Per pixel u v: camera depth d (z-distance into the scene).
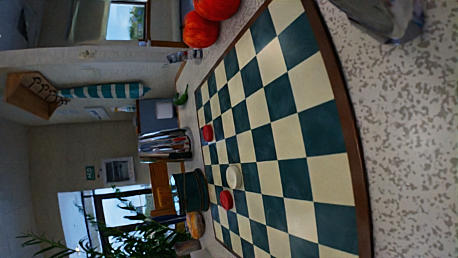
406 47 0.084
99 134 2.743
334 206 0.130
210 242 0.431
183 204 0.389
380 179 0.103
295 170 0.169
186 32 0.290
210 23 0.291
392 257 0.088
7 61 0.808
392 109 0.095
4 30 1.560
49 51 0.941
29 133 2.248
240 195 0.268
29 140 2.232
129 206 0.852
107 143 2.774
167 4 3.671
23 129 2.111
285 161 0.181
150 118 1.962
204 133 0.366
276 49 0.183
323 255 0.135
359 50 0.112
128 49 1.168
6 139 1.691
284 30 0.170
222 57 0.296
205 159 0.398
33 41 2.325
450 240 0.060
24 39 2.053
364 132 0.114
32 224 1.944
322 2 0.133
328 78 0.132
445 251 0.061
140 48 1.204
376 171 0.105
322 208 0.140
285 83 0.176
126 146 2.894
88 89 1.335
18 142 1.955
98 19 3.082
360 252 0.105
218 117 0.323
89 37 2.968
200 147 0.442
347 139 0.121
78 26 2.903
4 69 0.817
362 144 0.115
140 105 1.940
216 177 0.348
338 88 0.125
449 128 0.066
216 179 0.349
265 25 0.194
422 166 0.079
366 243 0.102
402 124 0.090
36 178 2.185
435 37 0.068
